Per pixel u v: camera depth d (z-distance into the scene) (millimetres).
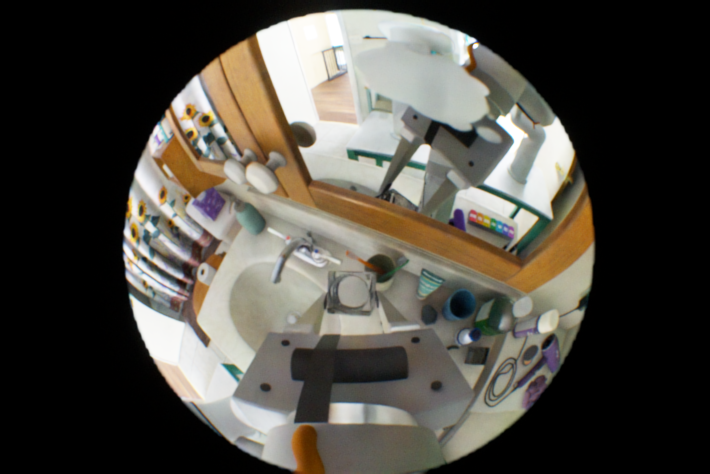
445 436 831
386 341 133
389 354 102
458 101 68
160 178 922
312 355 99
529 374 360
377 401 78
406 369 95
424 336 134
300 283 716
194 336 1363
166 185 1022
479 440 442
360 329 542
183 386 1069
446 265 491
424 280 445
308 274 626
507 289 438
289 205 624
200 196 745
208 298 627
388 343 130
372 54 62
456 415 71
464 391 73
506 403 357
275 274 523
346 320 557
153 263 1058
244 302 687
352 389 88
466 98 64
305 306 729
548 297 358
